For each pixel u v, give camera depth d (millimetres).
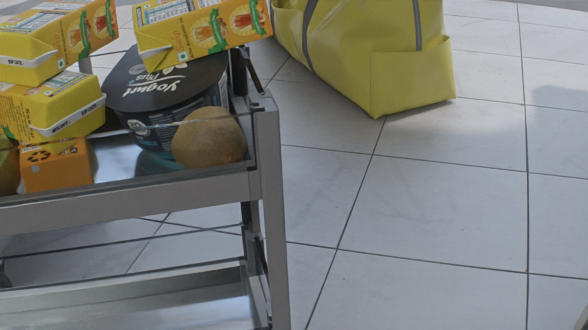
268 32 518
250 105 463
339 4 1550
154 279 669
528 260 1080
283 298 526
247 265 683
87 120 468
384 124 1513
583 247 1096
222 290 684
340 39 1496
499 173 1317
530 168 1331
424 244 1131
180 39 502
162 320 645
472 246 1119
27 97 441
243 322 642
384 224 1185
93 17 494
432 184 1292
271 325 549
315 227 1185
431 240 1139
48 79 466
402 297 1018
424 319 973
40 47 442
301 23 1658
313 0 1608
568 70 1770
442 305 997
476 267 1073
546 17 2174
